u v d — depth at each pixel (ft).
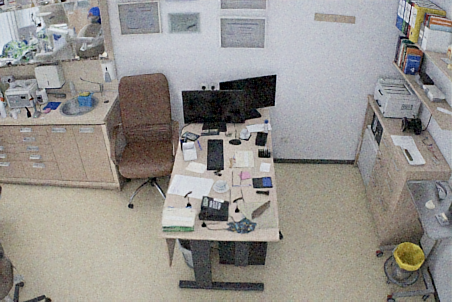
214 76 11.751
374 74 11.341
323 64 11.279
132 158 11.288
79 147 11.445
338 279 9.614
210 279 9.221
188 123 11.168
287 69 11.470
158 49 11.245
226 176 9.445
